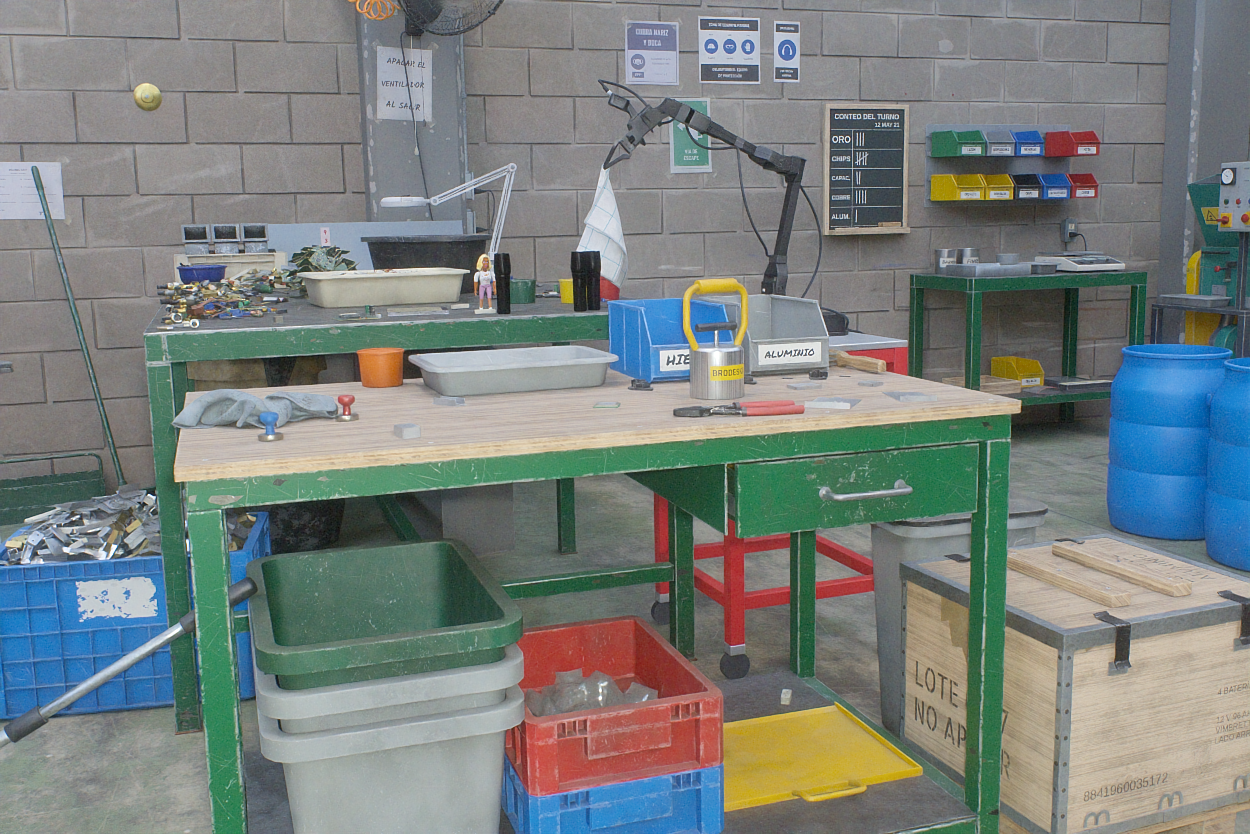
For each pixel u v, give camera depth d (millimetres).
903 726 2278
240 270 4446
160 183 4821
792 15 5572
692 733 1803
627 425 1639
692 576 3009
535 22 5202
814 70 5647
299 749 1586
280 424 1675
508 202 5275
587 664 2120
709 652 3098
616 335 2206
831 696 2372
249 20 4838
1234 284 5814
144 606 2771
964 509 1798
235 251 4501
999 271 5531
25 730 1716
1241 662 1999
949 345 6092
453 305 3013
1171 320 6363
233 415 1677
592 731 1728
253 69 4869
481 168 5217
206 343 2565
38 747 2610
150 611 2774
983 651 1841
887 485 1750
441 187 4966
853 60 5703
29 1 4583
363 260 4862
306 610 2029
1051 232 6193
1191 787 1996
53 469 4847
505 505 4057
